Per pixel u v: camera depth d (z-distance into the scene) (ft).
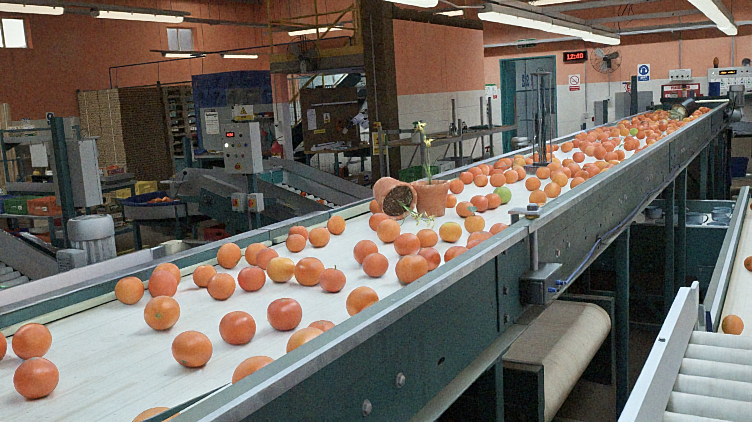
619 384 8.227
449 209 7.103
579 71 39.460
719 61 35.715
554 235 5.704
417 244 5.094
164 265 4.567
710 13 15.292
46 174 28.775
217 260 5.123
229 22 41.248
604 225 7.342
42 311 4.061
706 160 17.087
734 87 22.473
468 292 4.147
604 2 15.863
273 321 3.616
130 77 54.863
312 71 30.925
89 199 13.589
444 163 26.989
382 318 2.993
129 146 39.611
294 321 3.623
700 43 36.025
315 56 28.453
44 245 13.972
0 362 3.450
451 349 3.954
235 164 18.107
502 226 5.158
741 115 22.471
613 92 38.708
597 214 7.042
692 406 3.475
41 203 24.414
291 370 2.447
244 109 18.126
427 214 6.688
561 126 40.535
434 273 3.664
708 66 36.022
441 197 6.653
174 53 49.932
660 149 10.686
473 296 4.217
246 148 17.821
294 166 21.686
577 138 13.064
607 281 18.408
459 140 26.523
